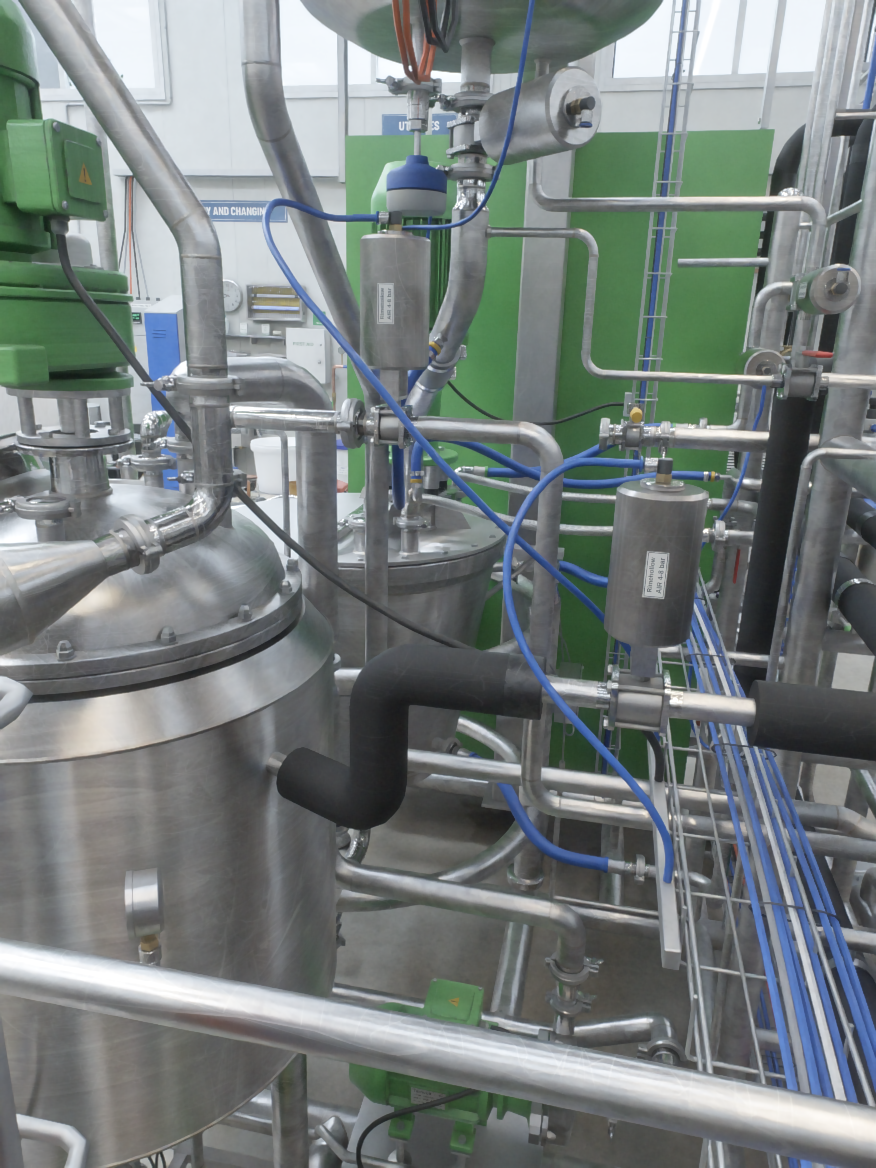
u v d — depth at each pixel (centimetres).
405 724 91.5
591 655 275.8
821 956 66.3
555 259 226.9
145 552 81.5
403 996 187.5
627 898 276.1
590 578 223.9
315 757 101.2
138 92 705.2
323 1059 213.5
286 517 152.3
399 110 668.8
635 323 242.4
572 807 114.6
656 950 253.8
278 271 726.7
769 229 249.0
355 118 677.2
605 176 232.7
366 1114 171.2
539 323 232.7
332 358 739.8
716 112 624.9
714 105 623.8
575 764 289.0
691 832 111.7
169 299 732.8
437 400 198.8
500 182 238.7
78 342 97.7
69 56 74.9
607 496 206.5
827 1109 18.5
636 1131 197.5
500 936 257.3
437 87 106.8
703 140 225.4
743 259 200.3
